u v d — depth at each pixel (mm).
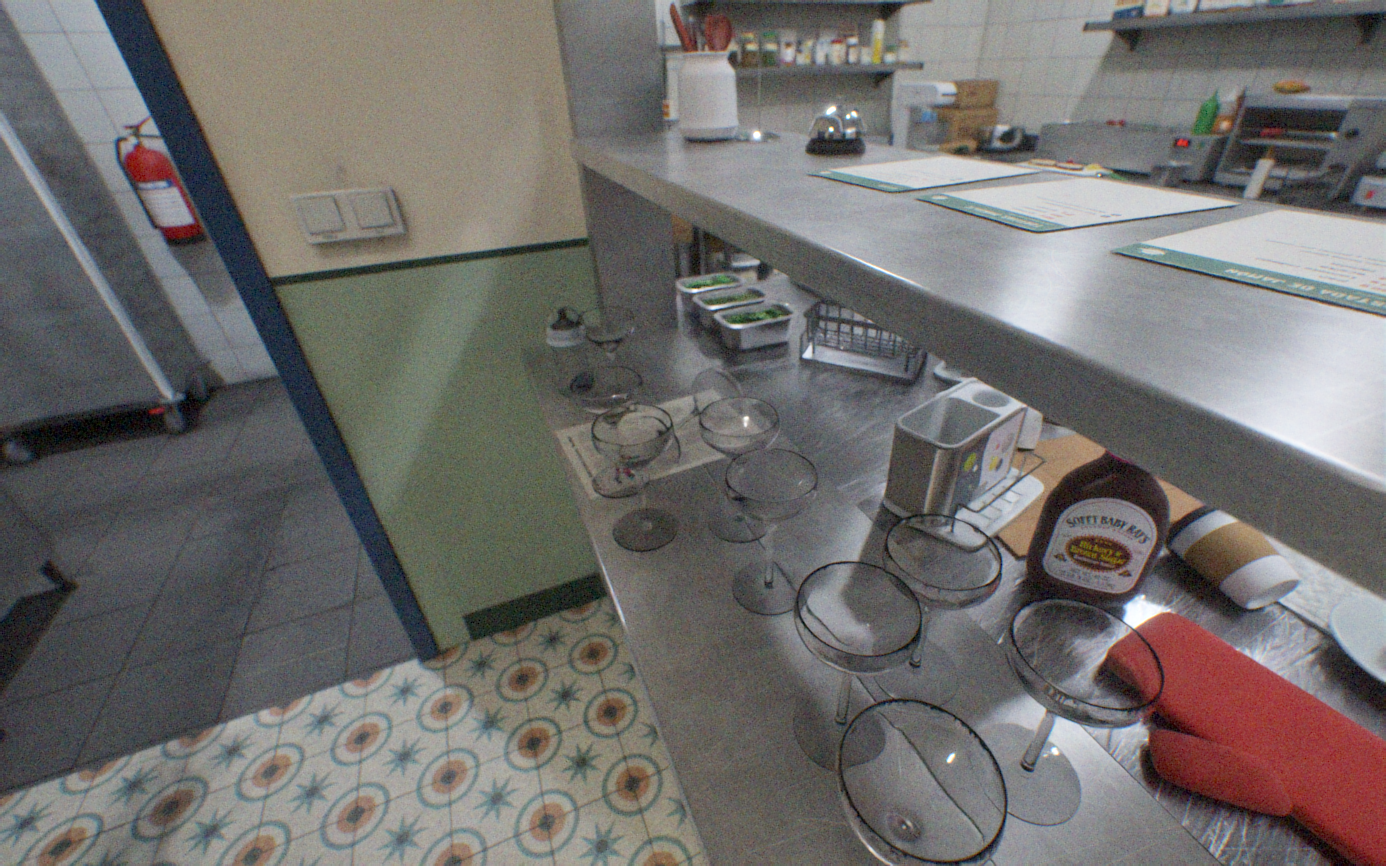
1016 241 401
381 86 1028
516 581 1691
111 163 2624
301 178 1046
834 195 556
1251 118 2606
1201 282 321
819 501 812
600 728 1490
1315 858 439
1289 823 460
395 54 1015
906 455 728
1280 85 2484
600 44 1035
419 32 1013
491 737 1478
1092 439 251
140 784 1401
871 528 762
